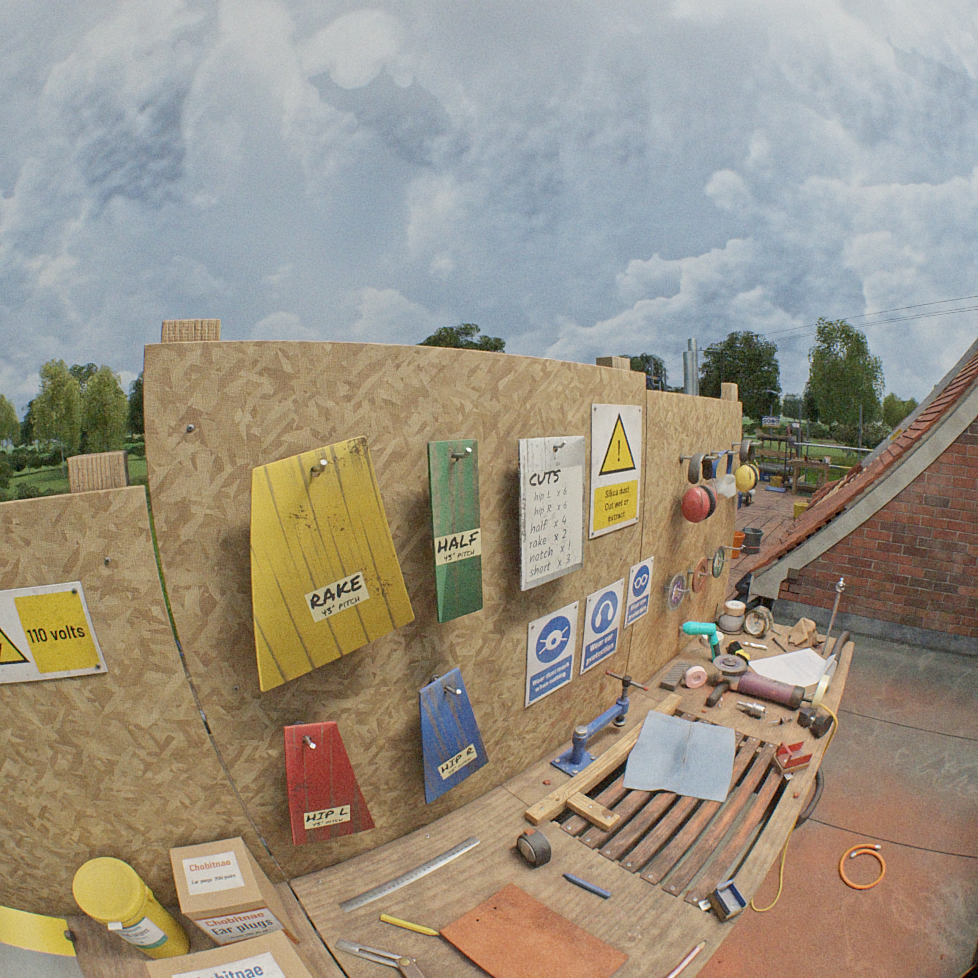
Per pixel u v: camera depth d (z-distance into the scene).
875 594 2.140
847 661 1.029
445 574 0.613
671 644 1.275
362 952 0.361
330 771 0.515
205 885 0.317
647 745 0.893
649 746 0.890
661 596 1.160
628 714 1.040
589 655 0.947
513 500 0.739
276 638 0.461
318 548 0.493
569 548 0.798
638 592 1.056
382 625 0.554
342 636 0.517
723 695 1.046
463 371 0.648
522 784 0.813
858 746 1.289
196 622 0.433
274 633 0.460
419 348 0.596
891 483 2.034
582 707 0.974
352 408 0.544
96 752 0.325
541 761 0.889
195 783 0.415
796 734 0.790
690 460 1.079
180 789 0.399
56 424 35.969
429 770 0.630
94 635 0.343
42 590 0.300
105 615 0.356
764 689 0.969
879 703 1.519
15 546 0.279
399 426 0.591
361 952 0.361
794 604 2.687
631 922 0.408
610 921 0.419
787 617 2.732
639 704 1.079
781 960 0.427
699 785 0.718
